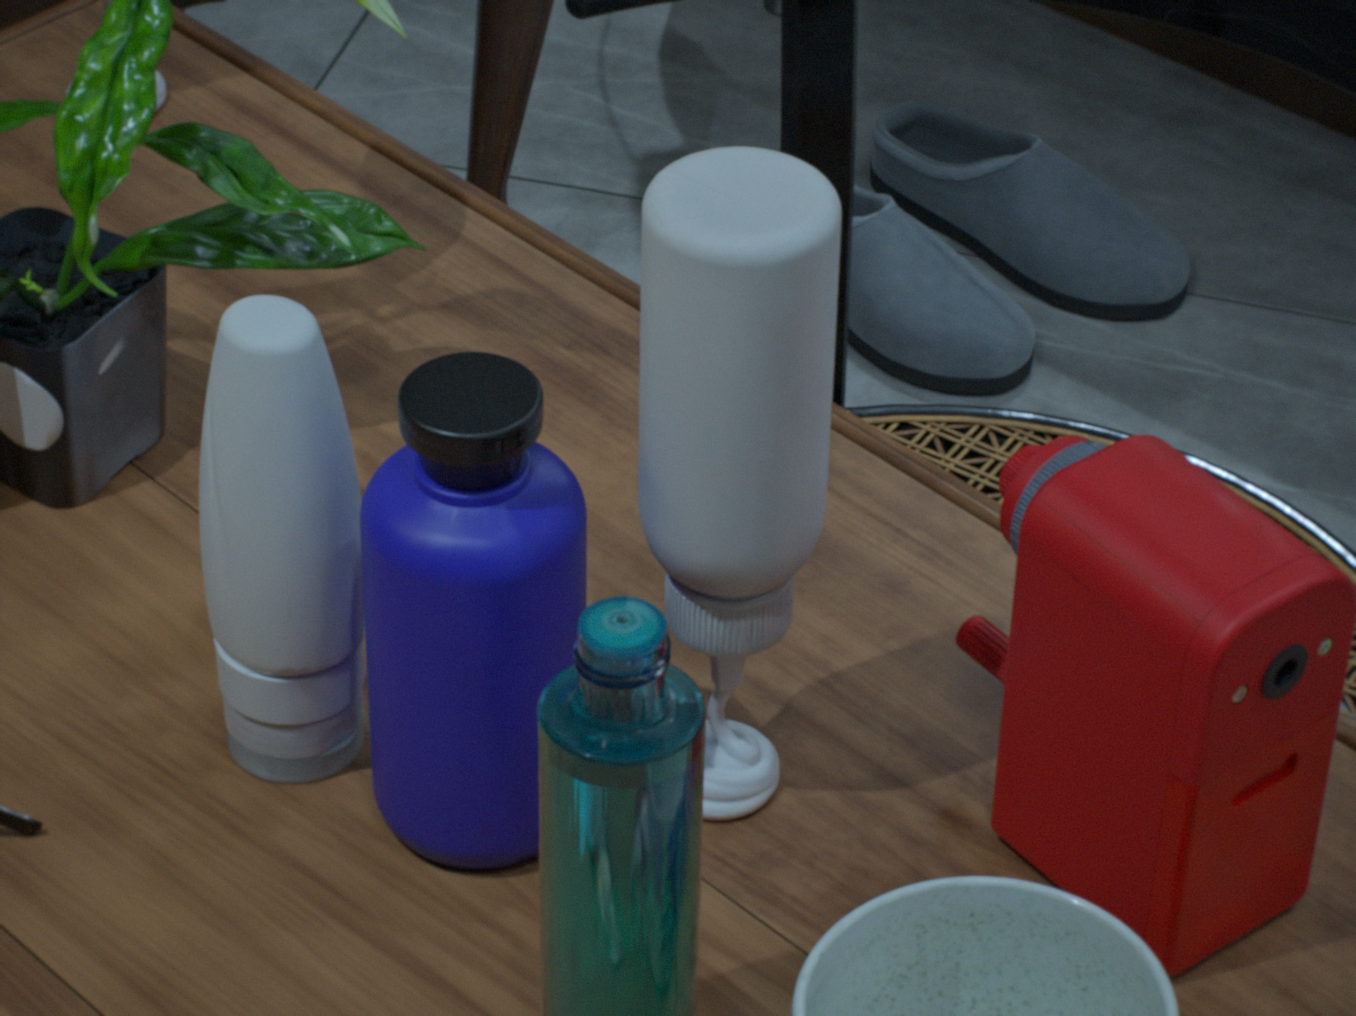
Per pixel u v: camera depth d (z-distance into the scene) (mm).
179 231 1138
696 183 950
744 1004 1002
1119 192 2691
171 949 1015
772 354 947
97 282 1095
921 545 1161
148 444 1192
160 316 1167
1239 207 2679
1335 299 2588
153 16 1090
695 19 2877
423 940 1020
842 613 1134
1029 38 2863
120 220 1300
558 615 990
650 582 1145
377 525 979
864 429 1212
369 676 1019
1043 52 2846
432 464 972
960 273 2506
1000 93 2797
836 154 1640
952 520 1171
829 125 1630
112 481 1181
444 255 1284
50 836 1050
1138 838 989
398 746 1017
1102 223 2559
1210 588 941
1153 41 2863
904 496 1180
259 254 1137
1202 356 2531
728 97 2786
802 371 956
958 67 2826
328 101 1370
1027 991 954
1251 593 939
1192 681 942
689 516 982
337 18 2874
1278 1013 1000
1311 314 2574
